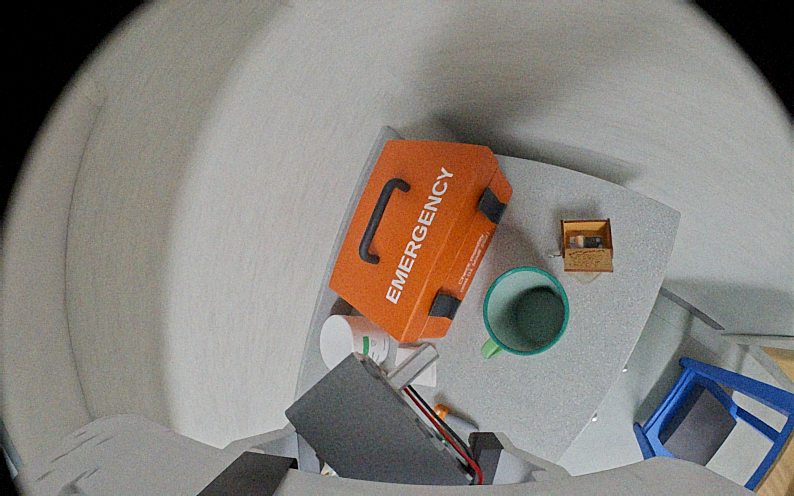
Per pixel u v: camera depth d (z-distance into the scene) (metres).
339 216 0.438
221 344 0.373
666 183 0.263
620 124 0.220
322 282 0.475
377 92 0.336
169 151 0.173
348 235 0.389
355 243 0.378
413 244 0.311
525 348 0.259
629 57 0.099
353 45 0.245
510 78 0.249
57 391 0.083
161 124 0.140
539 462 0.075
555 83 0.216
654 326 0.815
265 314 0.420
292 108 0.264
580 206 0.284
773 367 0.321
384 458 0.071
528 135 0.390
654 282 0.232
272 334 0.450
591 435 0.976
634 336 0.252
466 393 0.396
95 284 0.157
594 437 0.967
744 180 0.102
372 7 0.150
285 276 0.417
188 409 0.356
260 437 0.072
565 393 0.307
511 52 0.191
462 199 0.269
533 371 0.334
